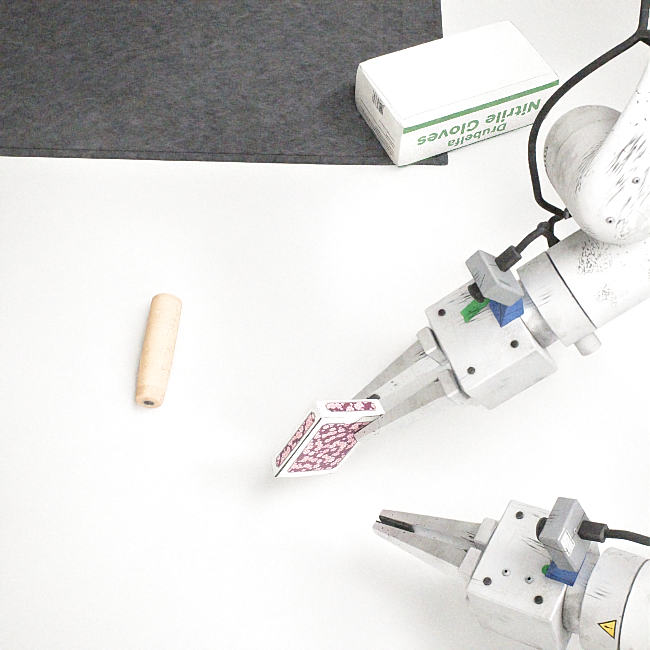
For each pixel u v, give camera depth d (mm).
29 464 910
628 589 642
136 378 964
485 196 1103
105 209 1090
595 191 634
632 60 1234
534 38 1259
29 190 1106
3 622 826
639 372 969
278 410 943
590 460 913
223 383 960
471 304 766
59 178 1117
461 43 1150
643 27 620
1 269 1041
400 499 890
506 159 1136
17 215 1085
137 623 825
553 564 671
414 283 1032
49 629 822
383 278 1036
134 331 996
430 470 907
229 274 1038
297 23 1269
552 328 730
